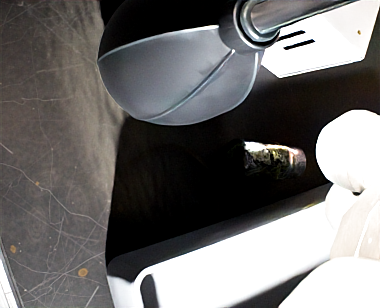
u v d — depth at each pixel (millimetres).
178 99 163
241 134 265
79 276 217
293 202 261
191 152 249
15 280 202
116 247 227
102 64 181
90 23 222
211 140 255
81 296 217
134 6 165
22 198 205
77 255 217
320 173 295
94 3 223
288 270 277
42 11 210
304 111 289
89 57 222
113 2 228
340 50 226
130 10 165
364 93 319
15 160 203
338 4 114
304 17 124
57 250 212
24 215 205
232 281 256
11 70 203
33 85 208
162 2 157
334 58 235
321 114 297
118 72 171
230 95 167
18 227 203
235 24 139
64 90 215
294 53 247
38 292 207
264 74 274
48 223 210
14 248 202
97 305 221
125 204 230
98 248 222
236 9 139
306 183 289
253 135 269
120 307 214
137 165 233
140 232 233
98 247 222
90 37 222
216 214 256
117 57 168
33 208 207
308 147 290
